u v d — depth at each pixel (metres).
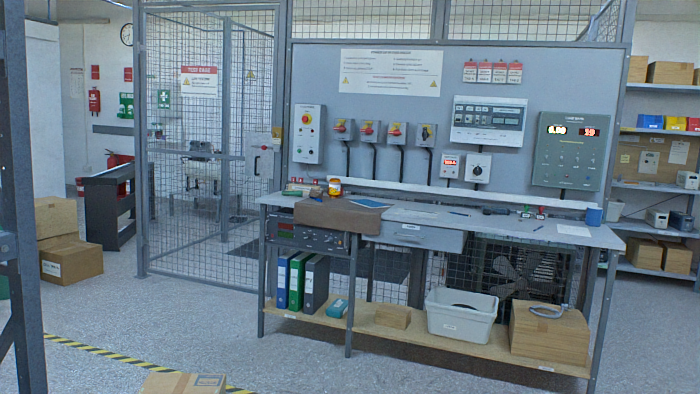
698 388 2.453
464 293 2.649
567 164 2.397
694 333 3.143
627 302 3.659
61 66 6.525
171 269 3.801
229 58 4.363
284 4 2.877
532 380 2.462
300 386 2.291
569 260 2.812
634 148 4.351
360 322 2.620
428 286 3.773
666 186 4.047
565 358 2.272
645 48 4.253
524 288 2.791
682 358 2.781
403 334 2.505
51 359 2.373
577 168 2.384
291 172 3.010
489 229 2.216
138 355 2.473
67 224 3.594
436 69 2.624
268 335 2.792
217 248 4.443
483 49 2.529
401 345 2.768
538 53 2.444
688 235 3.917
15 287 1.071
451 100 2.623
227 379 2.310
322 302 2.819
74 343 2.546
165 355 2.493
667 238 4.425
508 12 4.583
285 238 2.592
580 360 2.254
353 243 2.468
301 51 2.866
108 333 2.686
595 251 2.447
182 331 2.772
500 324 2.697
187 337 2.704
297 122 2.852
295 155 2.890
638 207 4.468
